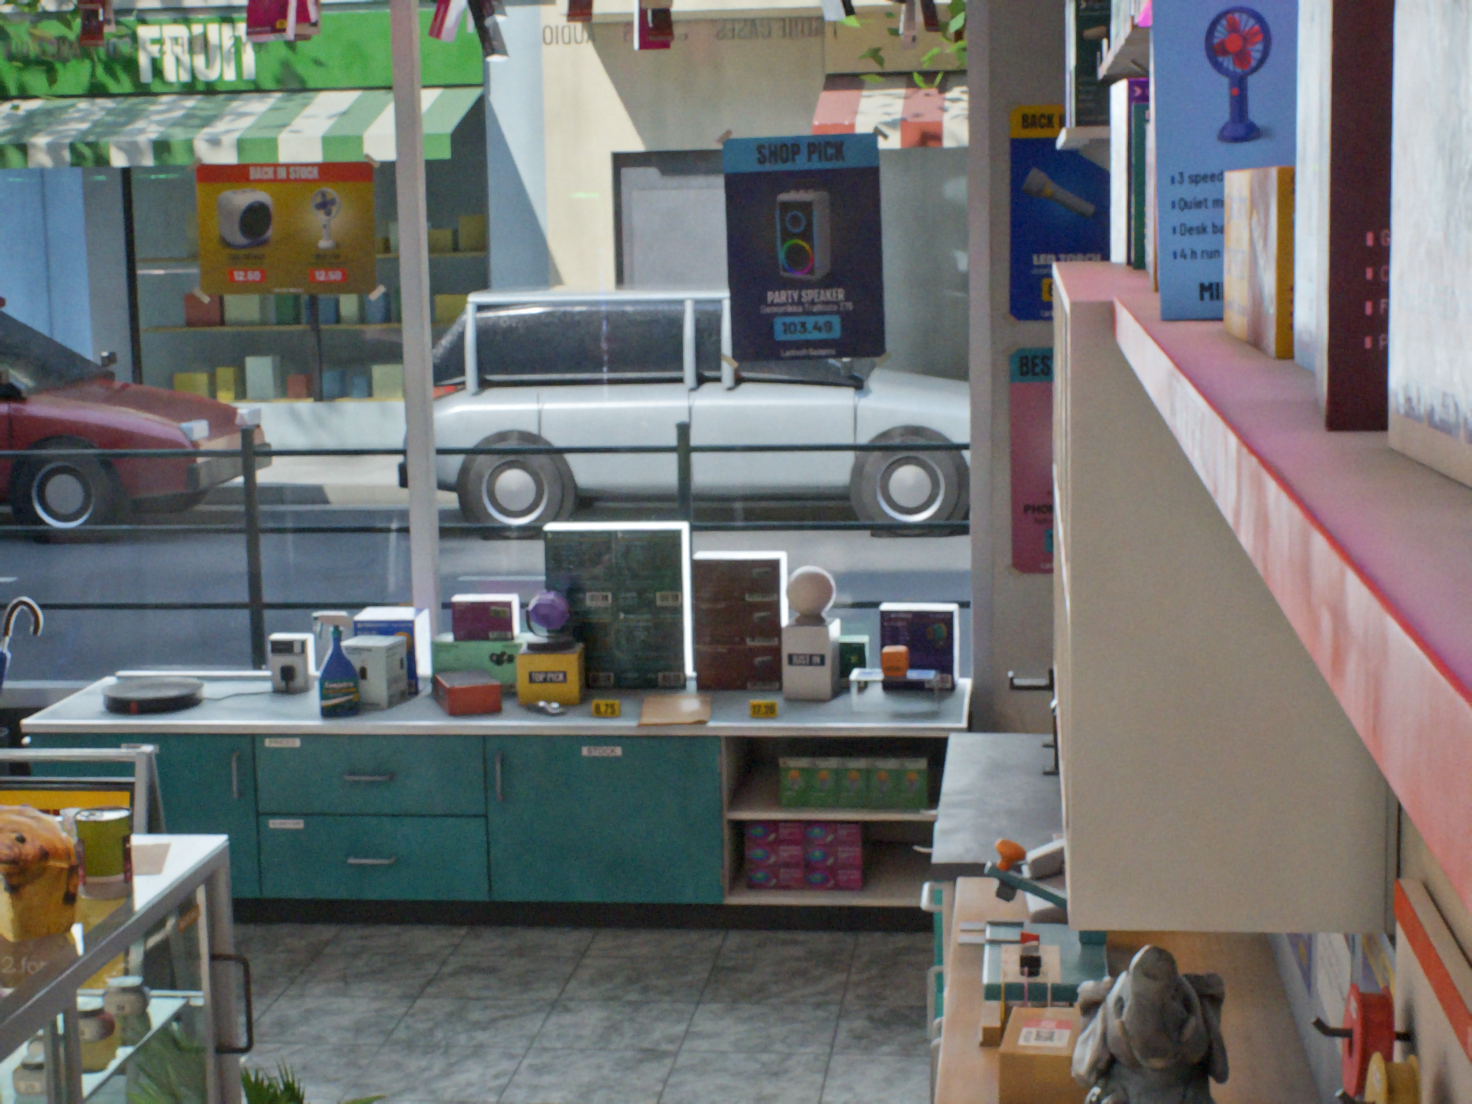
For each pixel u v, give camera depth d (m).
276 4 4.628
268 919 6.504
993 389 6.565
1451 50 0.740
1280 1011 2.889
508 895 6.354
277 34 4.618
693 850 6.279
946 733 6.147
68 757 5.101
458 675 6.516
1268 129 1.662
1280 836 2.119
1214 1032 2.349
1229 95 1.670
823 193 6.637
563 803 6.301
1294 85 1.650
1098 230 6.469
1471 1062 1.642
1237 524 0.846
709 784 6.249
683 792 6.260
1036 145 6.458
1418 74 0.787
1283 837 2.119
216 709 6.542
